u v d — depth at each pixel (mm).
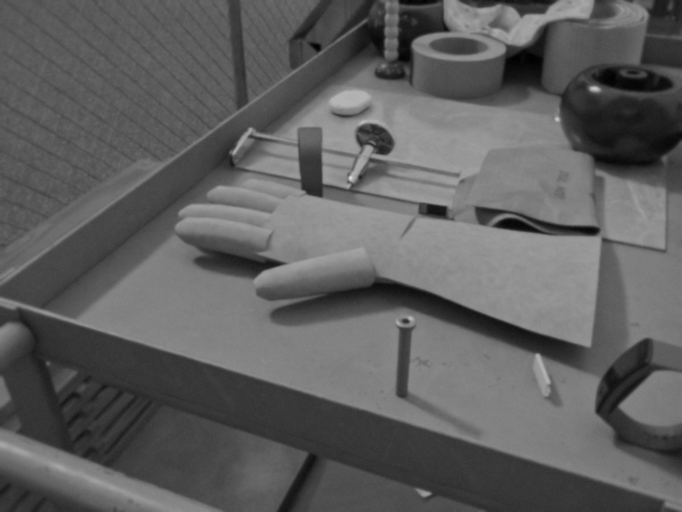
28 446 355
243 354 455
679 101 642
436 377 437
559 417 409
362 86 879
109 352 423
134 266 541
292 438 399
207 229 527
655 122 635
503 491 354
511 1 4118
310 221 538
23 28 3980
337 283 487
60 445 504
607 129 648
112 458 1370
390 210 615
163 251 559
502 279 476
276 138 692
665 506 313
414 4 945
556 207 567
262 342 465
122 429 1381
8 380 483
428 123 772
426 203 603
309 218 541
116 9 4341
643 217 599
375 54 989
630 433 395
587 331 438
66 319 425
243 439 1430
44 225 1567
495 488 355
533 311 456
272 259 522
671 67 943
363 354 455
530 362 449
